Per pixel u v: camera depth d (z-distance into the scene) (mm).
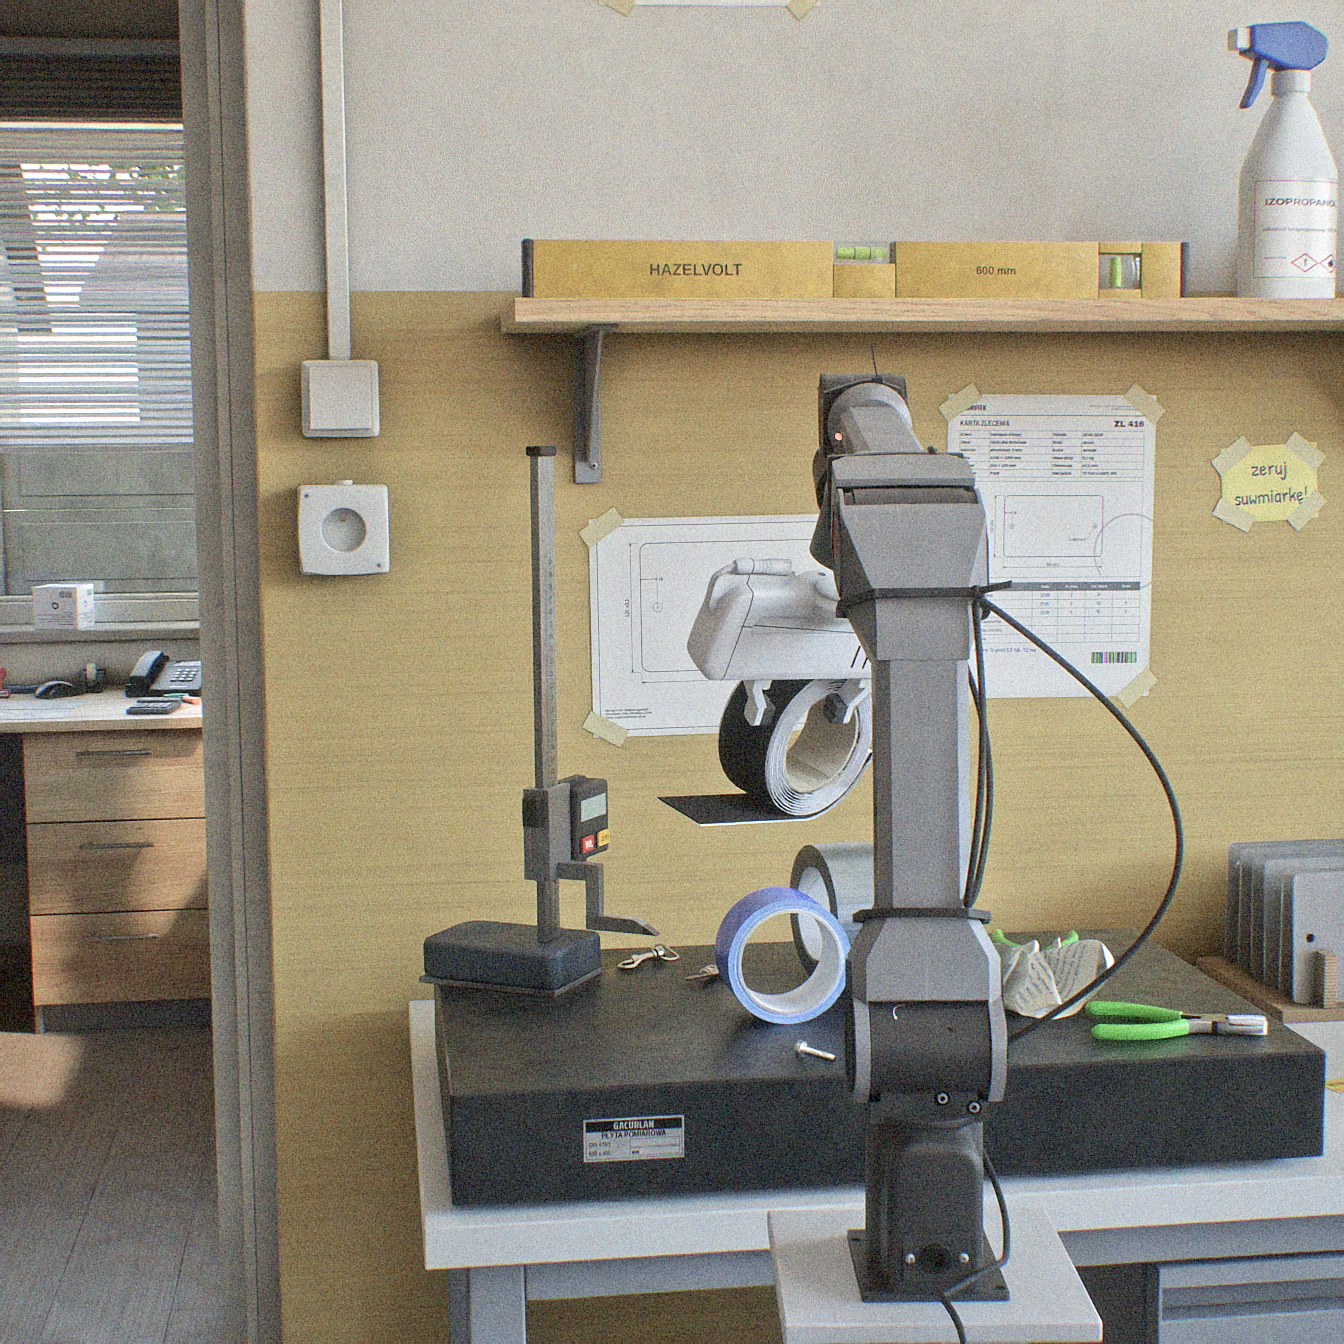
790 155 2022
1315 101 2086
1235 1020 1581
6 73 5422
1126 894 2146
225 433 2184
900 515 1188
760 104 2013
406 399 1998
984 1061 1136
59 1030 5058
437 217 1984
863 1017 1140
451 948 1738
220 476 2188
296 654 2009
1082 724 2121
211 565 2289
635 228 2010
